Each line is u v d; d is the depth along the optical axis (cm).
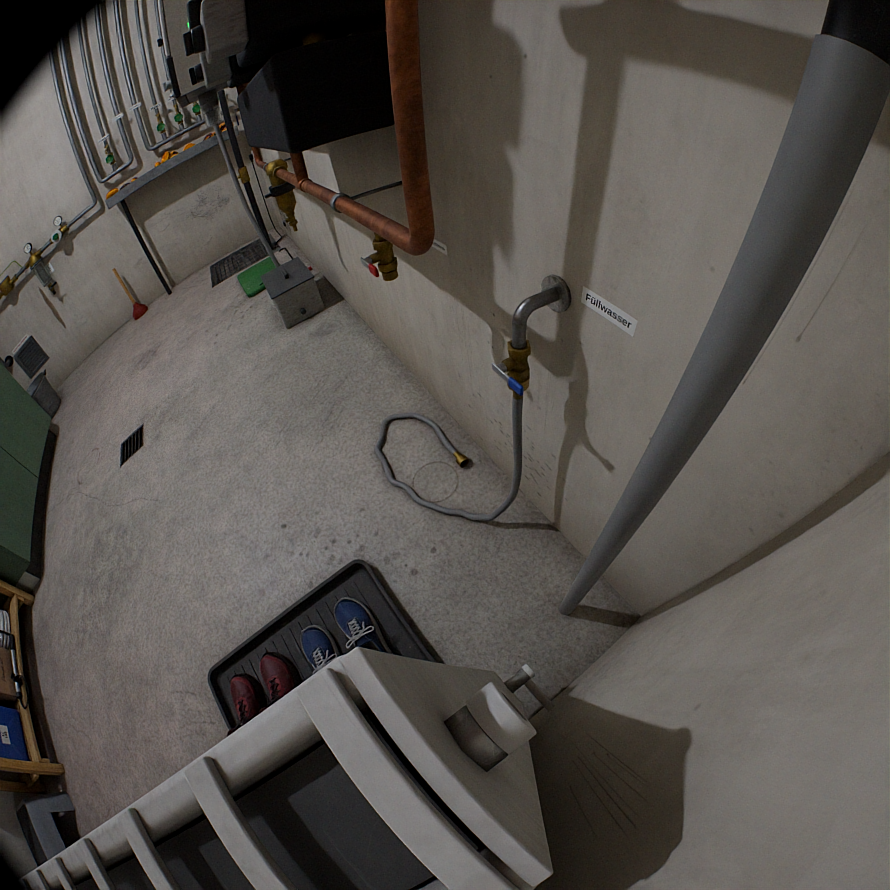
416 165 26.4
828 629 13.8
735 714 14.9
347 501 91.8
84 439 95.0
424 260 63.0
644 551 63.6
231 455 96.3
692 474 43.0
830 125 6.3
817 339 22.2
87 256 89.3
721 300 15.2
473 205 42.6
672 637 40.5
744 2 7.7
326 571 82.2
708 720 16.6
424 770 6.9
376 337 124.1
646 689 30.8
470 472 98.4
